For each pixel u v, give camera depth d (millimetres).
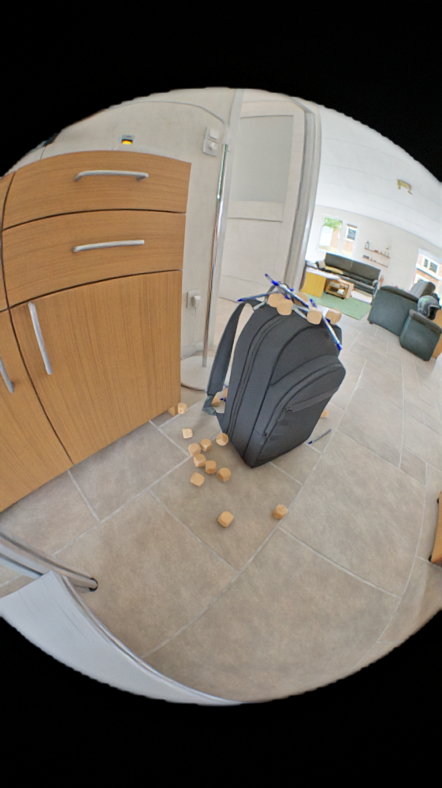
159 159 269
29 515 420
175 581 387
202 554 447
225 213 831
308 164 1036
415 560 375
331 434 804
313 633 278
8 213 144
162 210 360
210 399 774
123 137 271
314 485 622
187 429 706
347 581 380
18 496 383
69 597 174
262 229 1604
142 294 447
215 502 561
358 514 538
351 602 329
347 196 3449
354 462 699
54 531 412
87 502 503
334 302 3070
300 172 1100
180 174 325
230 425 680
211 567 423
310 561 437
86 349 408
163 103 227
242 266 1913
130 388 555
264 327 477
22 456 370
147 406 639
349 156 1504
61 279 297
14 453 350
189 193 659
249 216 1590
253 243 1726
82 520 459
